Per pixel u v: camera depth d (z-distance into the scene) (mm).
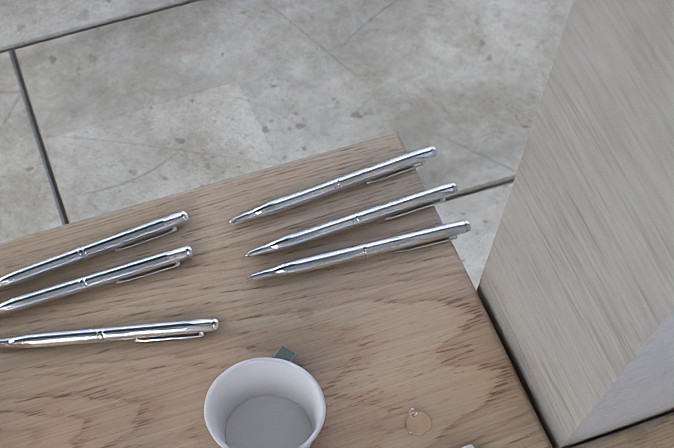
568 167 520
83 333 693
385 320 712
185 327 697
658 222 449
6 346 692
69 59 1866
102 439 674
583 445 678
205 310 712
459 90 1852
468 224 732
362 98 1841
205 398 687
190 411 683
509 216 626
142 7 1915
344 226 731
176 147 1794
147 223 728
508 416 685
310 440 616
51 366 693
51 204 1745
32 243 730
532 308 642
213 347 701
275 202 736
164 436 675
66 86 1842
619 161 465
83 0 1920
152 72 1856
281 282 722
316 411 647
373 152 765
